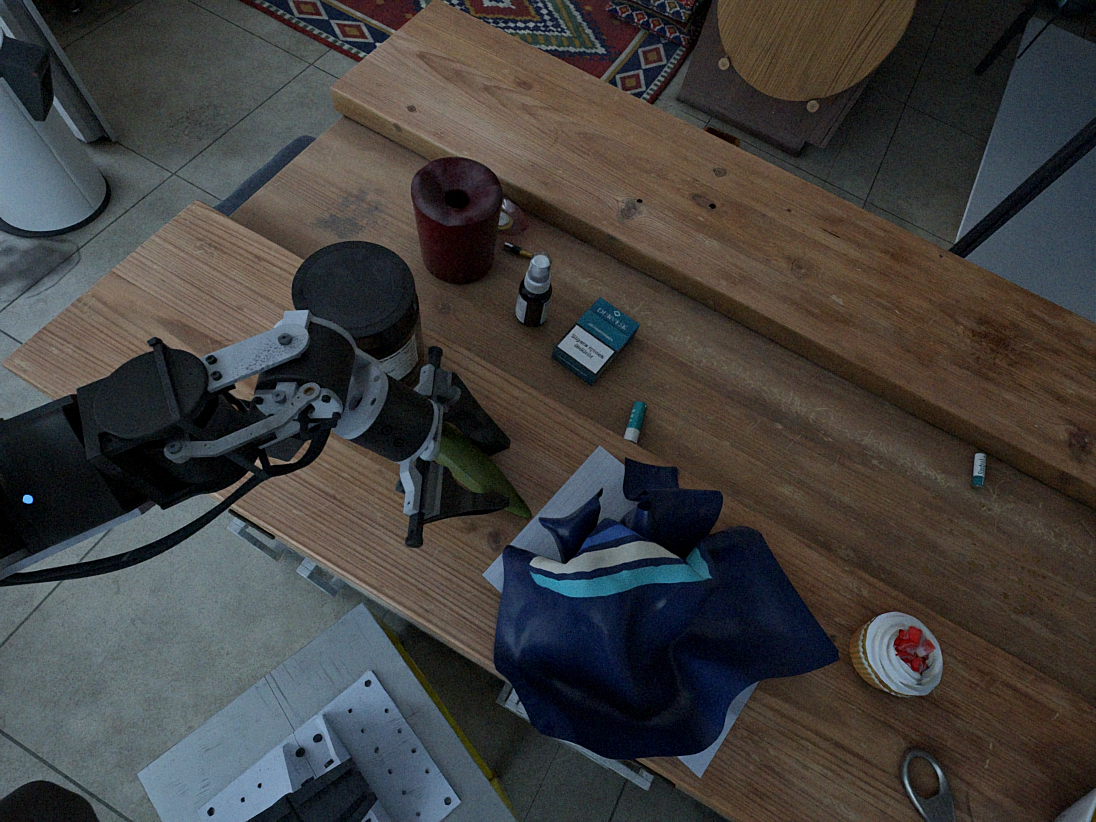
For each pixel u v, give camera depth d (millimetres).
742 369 686
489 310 674
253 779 728
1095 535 656
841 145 2119
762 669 464
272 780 730
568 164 737
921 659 494
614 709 478
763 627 508
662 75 2140
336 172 728
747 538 519
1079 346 723
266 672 1200
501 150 732
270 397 380
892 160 2122
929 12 2564
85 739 1115
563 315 684
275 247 630
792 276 709
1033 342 715
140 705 1149
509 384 598
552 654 470
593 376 632
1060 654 593
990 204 1741
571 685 482
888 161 2116
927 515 638
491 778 1059
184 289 595
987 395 673
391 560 512
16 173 1383
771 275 705
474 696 1231
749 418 660
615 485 568
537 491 555
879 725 509
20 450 331
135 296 585
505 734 1210
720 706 458
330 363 387
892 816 481
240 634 1222
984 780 501
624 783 1202
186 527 392
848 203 774
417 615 497
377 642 819
